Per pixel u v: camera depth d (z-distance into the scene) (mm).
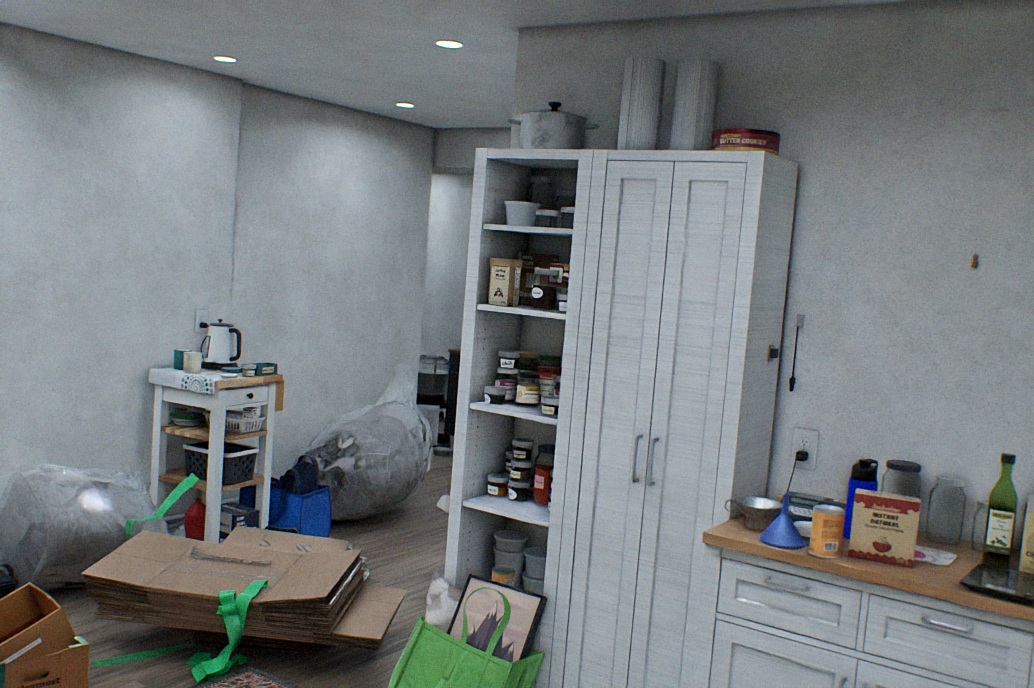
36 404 4324
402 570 4864
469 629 3098
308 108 5563
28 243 4213
